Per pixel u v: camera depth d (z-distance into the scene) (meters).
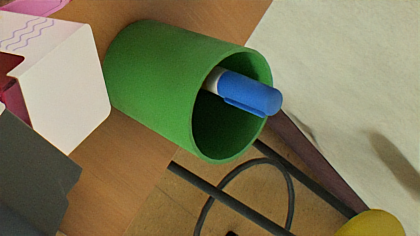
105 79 0.563
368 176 1.873
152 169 0.624
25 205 0.065
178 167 1.687
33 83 0.396
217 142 0.546
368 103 1.419
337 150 1.837
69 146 0.424
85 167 0.579
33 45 0.414
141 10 0.579
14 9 0.471
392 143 1.538
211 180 1.883
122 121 0.592
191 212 1.863
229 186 1.930
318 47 1.326
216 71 0.510
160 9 0.591
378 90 1.331
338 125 1.655
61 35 0.417
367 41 1.179
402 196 1.843
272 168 2.024
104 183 0.595
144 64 0.533
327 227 2.249
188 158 1.814
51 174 0.072
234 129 0.551
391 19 1.066
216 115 0.567
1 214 0.063
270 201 2.050
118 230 0.615
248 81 0.491
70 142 0.424
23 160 0.070
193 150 0.505
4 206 0.063
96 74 0.436
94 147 0.580
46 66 0.403
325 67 1.392
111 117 0.584
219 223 1.938
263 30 1.420
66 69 0.415
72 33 0.417
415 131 1.397
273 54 1.505
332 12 1.165
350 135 1.665
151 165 0.622
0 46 0.421
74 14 0.542
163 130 0.524
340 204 1.642
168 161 0.633
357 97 1.427
